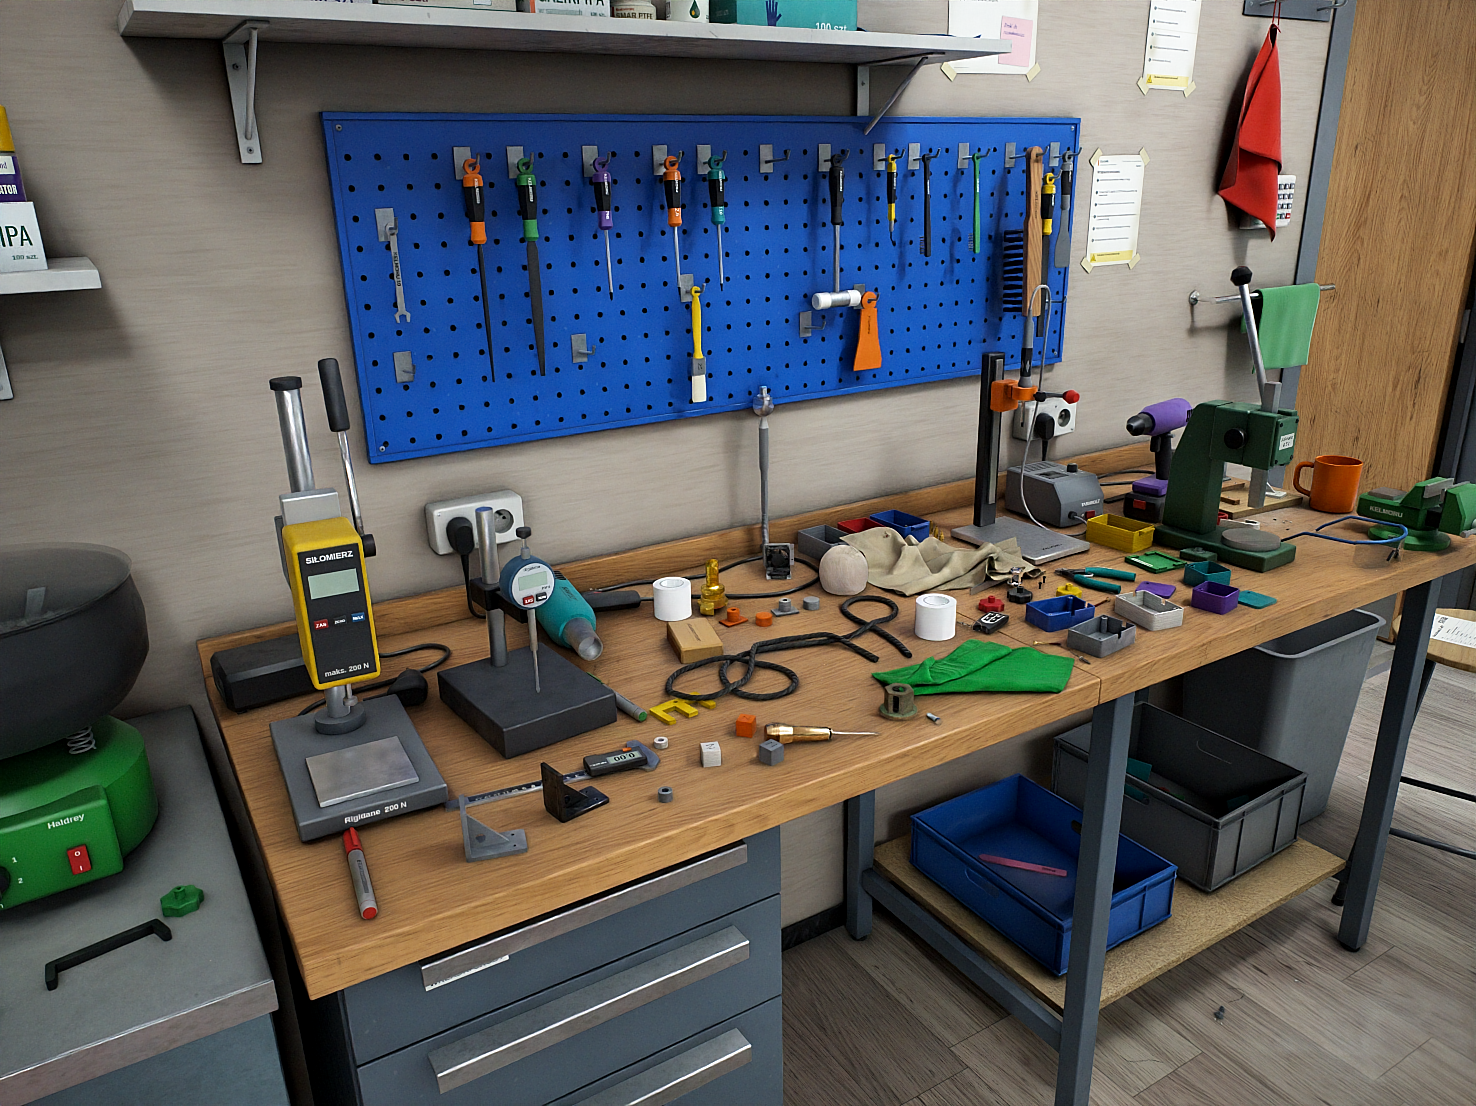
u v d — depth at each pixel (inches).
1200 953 87.64
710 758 48.18
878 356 75.08
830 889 90.20
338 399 46.82
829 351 74.23
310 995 37.09
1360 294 136.62
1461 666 81.92
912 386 79.81
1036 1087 75.23
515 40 54.09
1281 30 90.23
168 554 56.40
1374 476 139.73
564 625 59.11
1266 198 90.86
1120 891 82.29
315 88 54.04
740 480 74.06
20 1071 34.57
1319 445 144.93
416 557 63.49
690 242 66.47
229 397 55.86
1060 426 87.40
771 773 47.65
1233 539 71.12
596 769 47.33
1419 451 134.55
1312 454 145.98
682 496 71.97
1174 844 84.02
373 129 55.37
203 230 53.19
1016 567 67.61
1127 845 81.35
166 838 46.70
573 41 55.02
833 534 75.65
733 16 58.44
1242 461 69.70
